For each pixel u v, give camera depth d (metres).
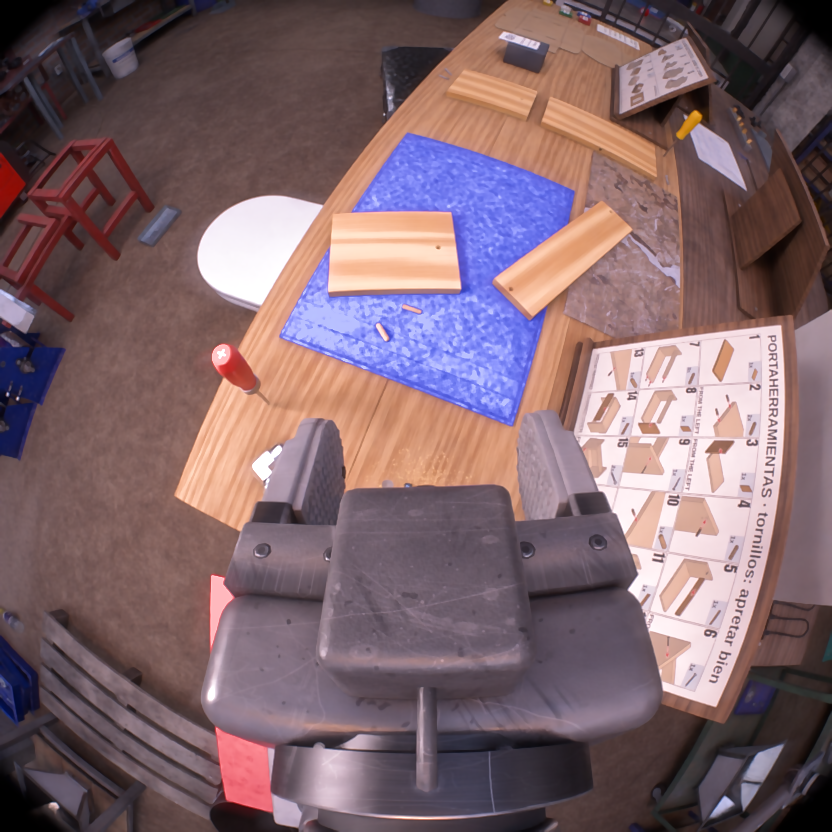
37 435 1.214
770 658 0.496
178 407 1.306
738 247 0.698
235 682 0.060
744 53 0.913
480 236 0.637
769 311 0.672
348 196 0.646
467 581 0.057
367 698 0.059
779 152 0.508
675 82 0.608
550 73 0.829
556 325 0.613
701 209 0.739
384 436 0.553
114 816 0.558
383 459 0.546
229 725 0.054
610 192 0.703
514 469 0.555
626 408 0.485
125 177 1.227
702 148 0.827
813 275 0.457
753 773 0.740
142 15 1.873
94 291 1.387
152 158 1.596
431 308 0.597
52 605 1.051
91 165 0.989
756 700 1.033
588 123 0.748
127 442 1.258
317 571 0.083
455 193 0.657
